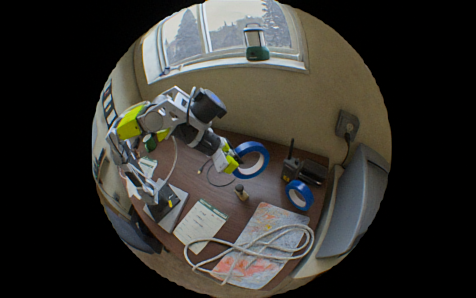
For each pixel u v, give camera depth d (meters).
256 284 0.200
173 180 0.567
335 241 0.198
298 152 0.588
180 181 0.561
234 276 0.245
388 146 0.174
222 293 0.354
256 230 0.383
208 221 0.424
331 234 0.265
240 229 0.396
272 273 0.238
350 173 0.338
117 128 0.167
